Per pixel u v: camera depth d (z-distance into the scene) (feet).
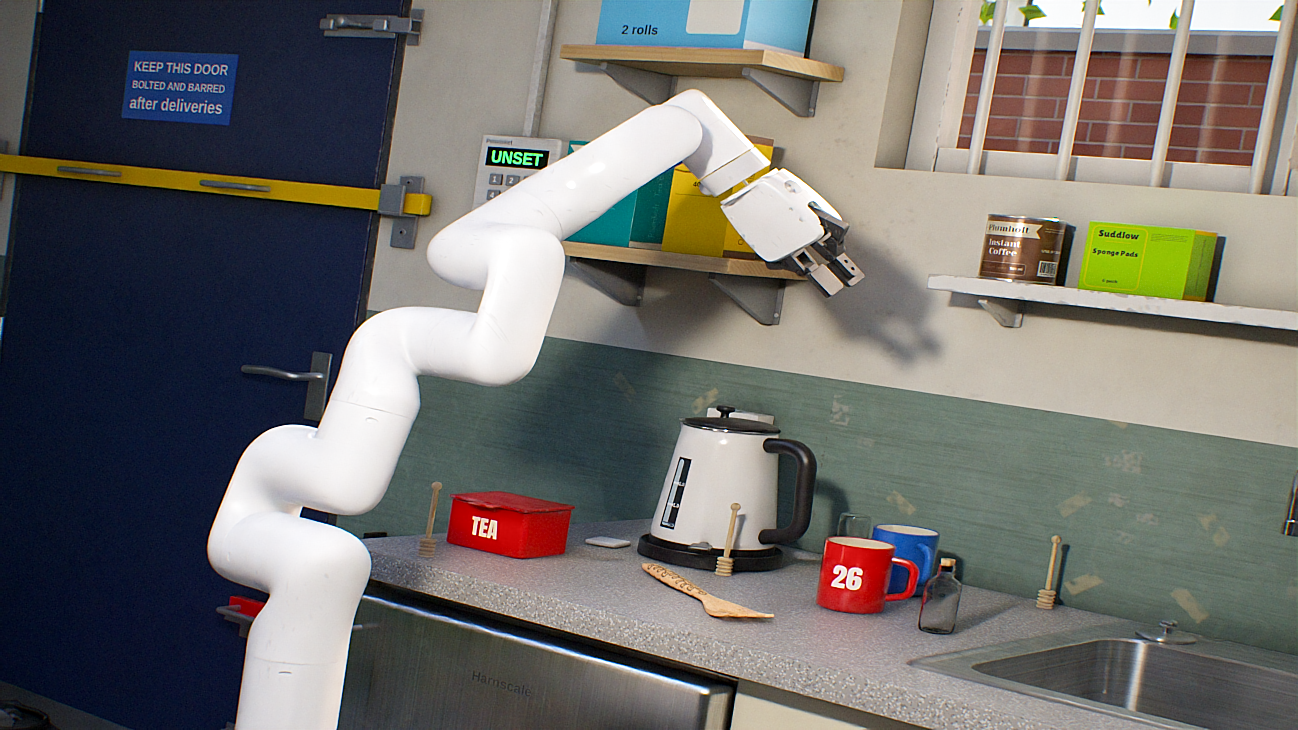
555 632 7.424
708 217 8.594
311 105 10.912
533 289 6.350
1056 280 8.133
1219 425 7.699
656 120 6.768
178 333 11.597
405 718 7.605
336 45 10.794
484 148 9.974
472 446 10.139
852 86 8.750
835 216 7.137
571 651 7.117
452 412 10.229
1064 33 18.769
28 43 12.540
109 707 11.960
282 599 6.214
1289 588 7.522
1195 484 7.756
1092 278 7.712
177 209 11.614
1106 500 7.986
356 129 10.691
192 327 11.519
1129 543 7.924
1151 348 7.875
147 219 11.785
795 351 8.922
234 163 11.305
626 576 7.744
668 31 8.704
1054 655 7.169
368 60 10.639
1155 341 7.865
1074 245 8.085
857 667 6.481
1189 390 7.775
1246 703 7.192
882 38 8.658
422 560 7.641
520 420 9.939
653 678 6.872
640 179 6.709
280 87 11.071
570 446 9.734
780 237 7.167
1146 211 7.894
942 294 8.460
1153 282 7.557
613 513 9.562
